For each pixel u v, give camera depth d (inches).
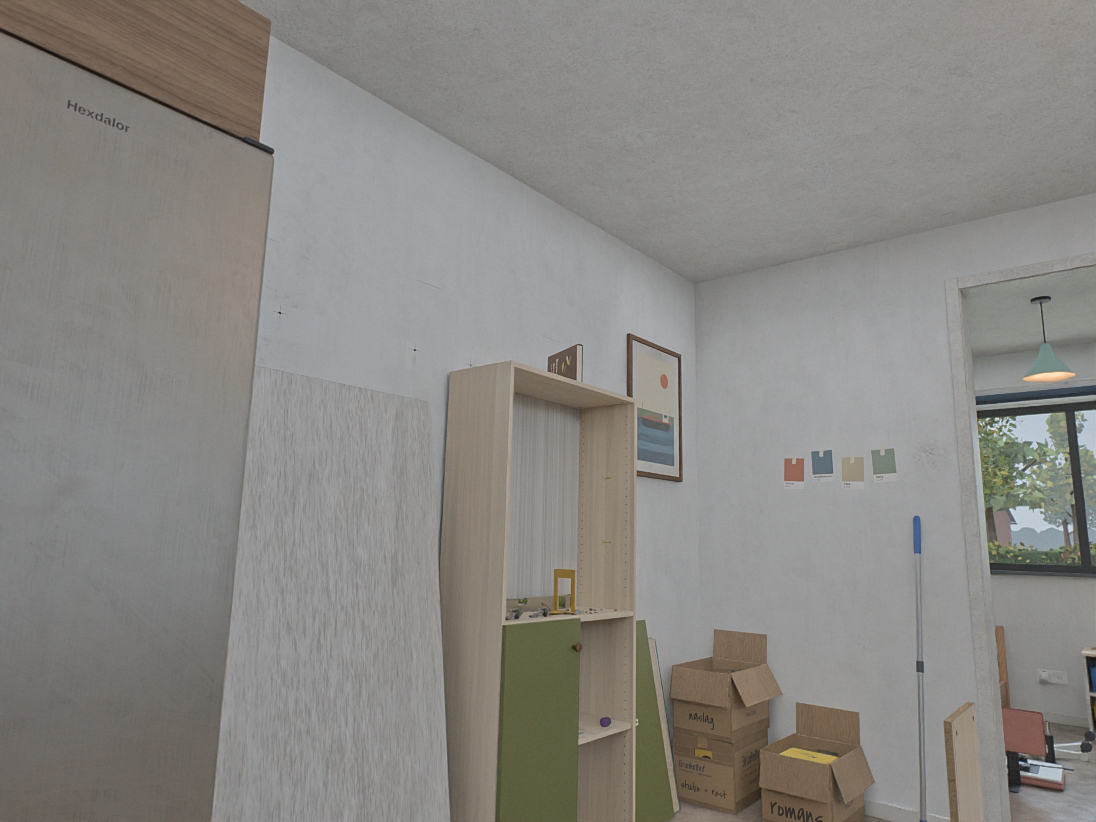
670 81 91.27
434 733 85.68
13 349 40.11
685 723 131.18
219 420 48.72
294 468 79.54
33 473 40.27
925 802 111.83
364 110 94.05
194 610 46.27
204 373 48.24
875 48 84.43
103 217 44.34
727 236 136.88
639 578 133.46
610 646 110.93
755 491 145.93
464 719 88.56
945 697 119.81
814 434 140.11
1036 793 137.38
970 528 120.76
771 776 119.36
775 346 147.87
